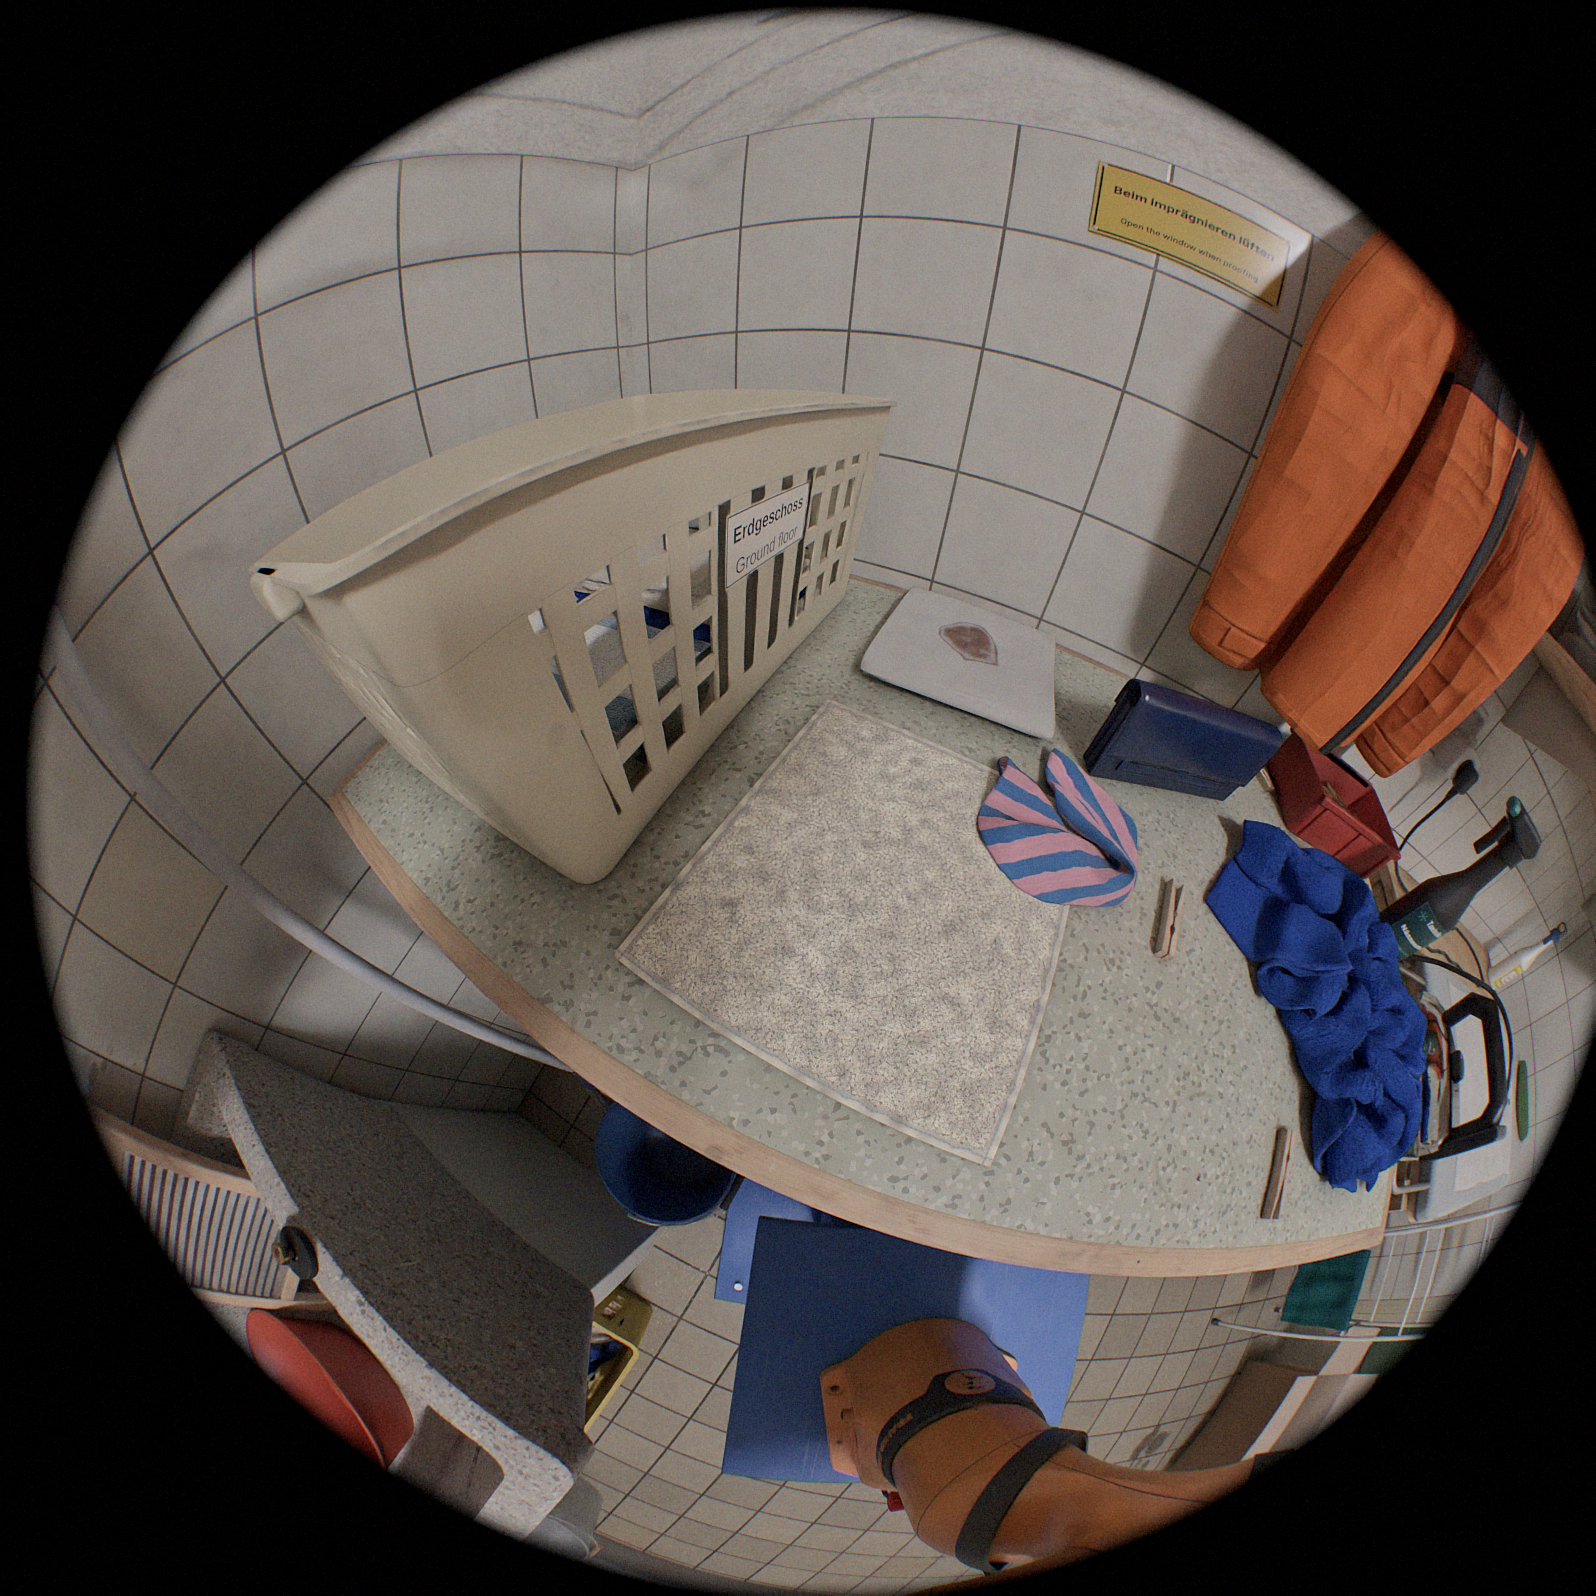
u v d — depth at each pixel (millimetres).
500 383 274
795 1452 116
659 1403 361
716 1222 708
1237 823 351
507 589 117
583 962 239
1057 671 464
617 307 317
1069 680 456
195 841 121
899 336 309
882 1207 174
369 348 121
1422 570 112
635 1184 629
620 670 200
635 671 211
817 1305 236
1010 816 321
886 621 442
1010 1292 238
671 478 160
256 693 189
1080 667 478
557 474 109
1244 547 248
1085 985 252
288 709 230
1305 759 339
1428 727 197
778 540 282
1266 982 235
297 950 277
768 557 282
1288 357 130
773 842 298
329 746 291
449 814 290
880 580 562
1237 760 310
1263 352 145
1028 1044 226
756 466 212
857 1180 182
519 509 104
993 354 292
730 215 213
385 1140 301
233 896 190
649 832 299
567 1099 831
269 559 132
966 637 446
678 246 252
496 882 262
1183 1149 179
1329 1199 117
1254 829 305
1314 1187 131
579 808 214
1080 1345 464
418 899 246
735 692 344
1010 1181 180
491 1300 181
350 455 179
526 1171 549
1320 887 244
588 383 371
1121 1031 232
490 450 277
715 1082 208
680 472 163
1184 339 186
